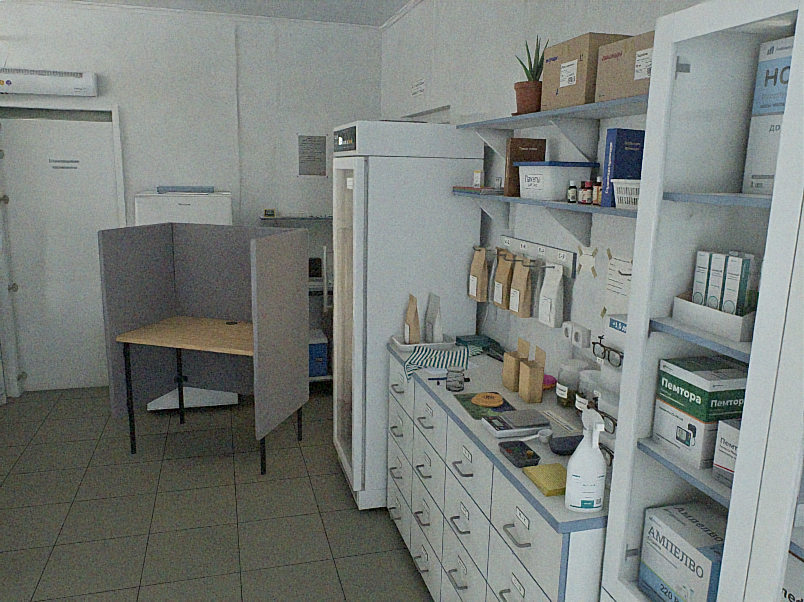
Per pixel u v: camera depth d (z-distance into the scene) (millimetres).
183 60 4580
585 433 1517
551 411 2186
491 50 3003
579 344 2286
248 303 4013
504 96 2886
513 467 1767
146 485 3461
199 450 3899
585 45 1863
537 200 2195
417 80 4102
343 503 3321
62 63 4382
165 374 4114
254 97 4759
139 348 3848
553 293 2403
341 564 2810
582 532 1517
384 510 3262
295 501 3330
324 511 3240
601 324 2213
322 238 5110
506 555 1818
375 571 2767
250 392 4135
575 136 2165
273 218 4779
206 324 3950
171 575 2709
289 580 2694
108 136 4605
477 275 2833
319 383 5155
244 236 3931
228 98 4712
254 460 3783
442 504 2346
